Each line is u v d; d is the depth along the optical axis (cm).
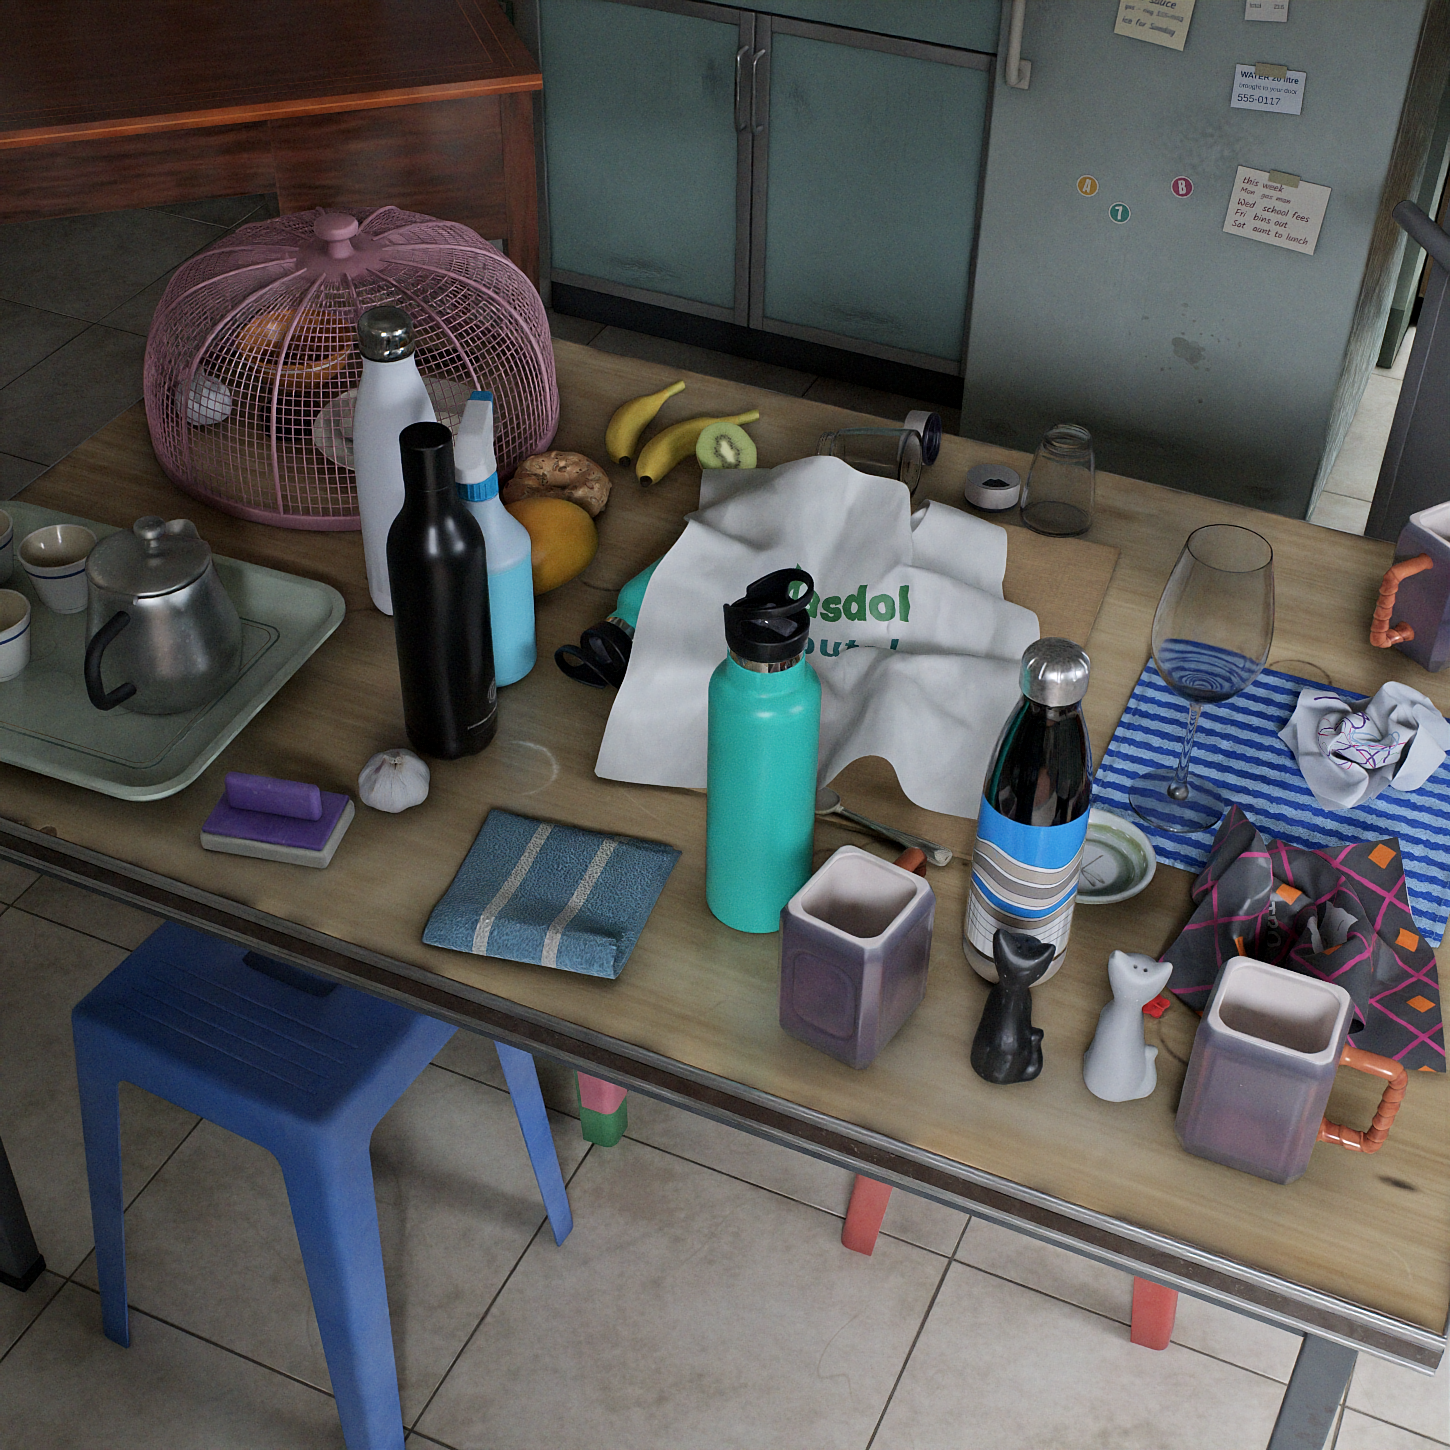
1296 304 283.0
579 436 190.4
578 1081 217.2
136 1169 218.1
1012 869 130.2
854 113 310.8
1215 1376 200.8
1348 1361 128.1
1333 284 279.1
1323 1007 124.4
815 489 167.1
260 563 174.2
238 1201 215.1
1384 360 351.2
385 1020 175.0
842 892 133.8
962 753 155.1
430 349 200.0
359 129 250.2
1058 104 280.5
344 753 155.5
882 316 329.5
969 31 295.0
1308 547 178.4
